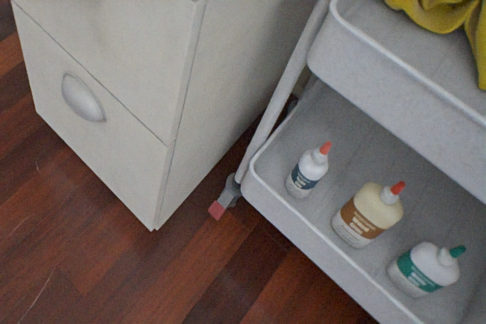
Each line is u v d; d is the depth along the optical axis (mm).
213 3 392
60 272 806
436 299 680
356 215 658
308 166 677
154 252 835
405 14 540
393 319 629
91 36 534
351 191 760
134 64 496
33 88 810
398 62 406
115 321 772
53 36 615
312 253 685
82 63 595
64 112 759
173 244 845
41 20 615
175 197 756
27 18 647
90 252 827
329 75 474
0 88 991
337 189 759
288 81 582
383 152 802
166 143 546
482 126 385
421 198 761
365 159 792
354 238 690
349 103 849
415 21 521
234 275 824
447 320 666
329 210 740
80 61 596
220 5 408
